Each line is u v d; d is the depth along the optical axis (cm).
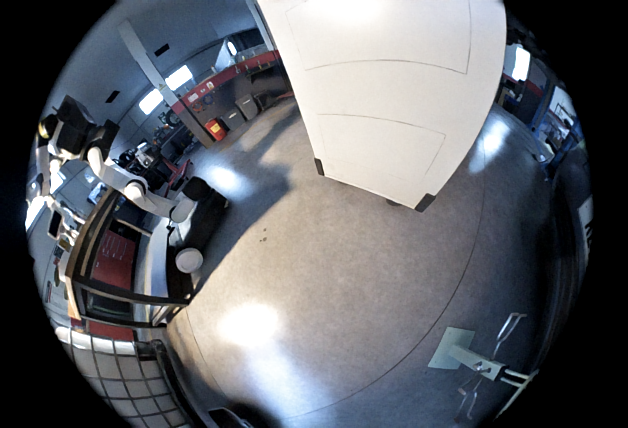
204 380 25.5
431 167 26.3
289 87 271.7
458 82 8.4
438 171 25.5
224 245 77.3
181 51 163.5
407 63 12.1
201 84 154.3
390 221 56.4
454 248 38.9
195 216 78.2
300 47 18.4
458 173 54.5
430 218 50.0
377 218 59.2
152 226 154.5
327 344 36.6
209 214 78.1
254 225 78.7
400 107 20.6
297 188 84.5
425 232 48.0
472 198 44.4
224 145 198.1
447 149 19.8
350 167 48.2
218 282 63.7
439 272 37.3
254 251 68.8
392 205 58.8
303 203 76.7
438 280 35.9
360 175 48.4
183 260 62.3
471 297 24.7
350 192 71.4
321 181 81.8
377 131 29.2
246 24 223.2
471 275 29.4
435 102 14.6
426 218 50.8
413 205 41.9
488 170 45.2
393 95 19.3
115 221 113.2
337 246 58.1
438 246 42.7
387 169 37.5
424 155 25.3
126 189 33.0
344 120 32.4
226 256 72.2
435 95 13.6
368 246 53.9
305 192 80.7
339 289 48.0
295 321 44.8
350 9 7.0
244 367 33.8
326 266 54.7
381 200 63.3
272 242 68.7
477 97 7.4
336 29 12.0
